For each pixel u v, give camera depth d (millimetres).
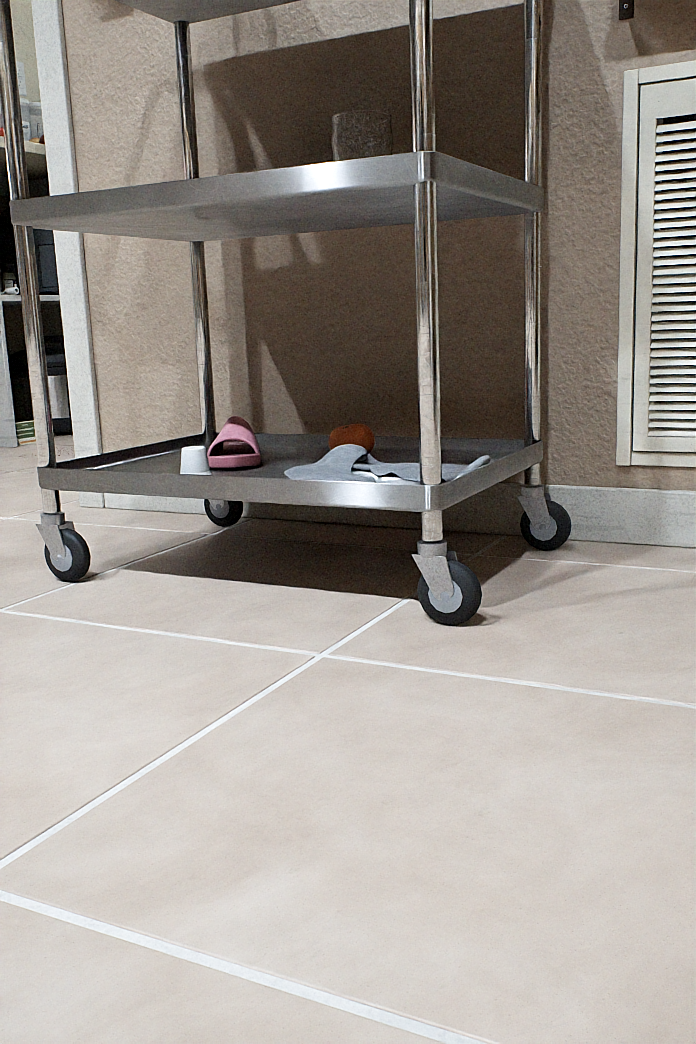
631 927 567
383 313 1608
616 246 1421
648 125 1358
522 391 1528
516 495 1554
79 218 1246
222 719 892
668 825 677
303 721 877
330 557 1478
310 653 1060
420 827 687
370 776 767
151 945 570
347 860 649
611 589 1253
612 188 1407
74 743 849
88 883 634
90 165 1814
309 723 872
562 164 1432
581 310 1462
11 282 3179
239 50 1630
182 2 1474
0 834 700
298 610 1214
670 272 1385
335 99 1571
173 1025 502
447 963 542
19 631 1172
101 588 1352
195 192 1157
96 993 528
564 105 1414
